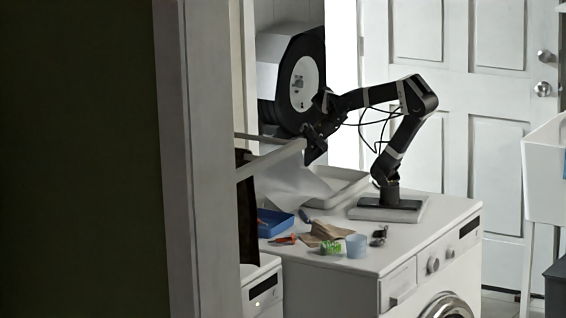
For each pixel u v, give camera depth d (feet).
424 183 20.982
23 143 11.097
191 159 10.234
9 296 11.675
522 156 18.284
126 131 10.490
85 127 10.698
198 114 10.215
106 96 10.502
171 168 10.278
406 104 14.221
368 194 15.161
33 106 10.930
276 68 27.393
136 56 10.246
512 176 20.226
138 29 10.169
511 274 20.651
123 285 10.935
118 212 10.753
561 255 19.916
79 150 10.795
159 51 10.045
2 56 10.967
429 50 20.335
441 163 20.750
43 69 10.769
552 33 19.296
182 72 10.002
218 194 10.572
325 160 27.064
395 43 20.601
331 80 21.498
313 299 13.725
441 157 20.722
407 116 14.300
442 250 14.322
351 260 13.540
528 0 19.376
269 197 15.004
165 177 10.332
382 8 20.506
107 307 11.094
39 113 10.916
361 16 20.915
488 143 20.274
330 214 14.764
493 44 19.806
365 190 15.446
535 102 19.711
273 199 14.968
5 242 11.519
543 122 19.734
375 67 20.835
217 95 10.384
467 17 19.875
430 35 20.260
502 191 20.373
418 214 14.530
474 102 20.189
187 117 10.129
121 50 10.306
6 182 11.320
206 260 10.556
